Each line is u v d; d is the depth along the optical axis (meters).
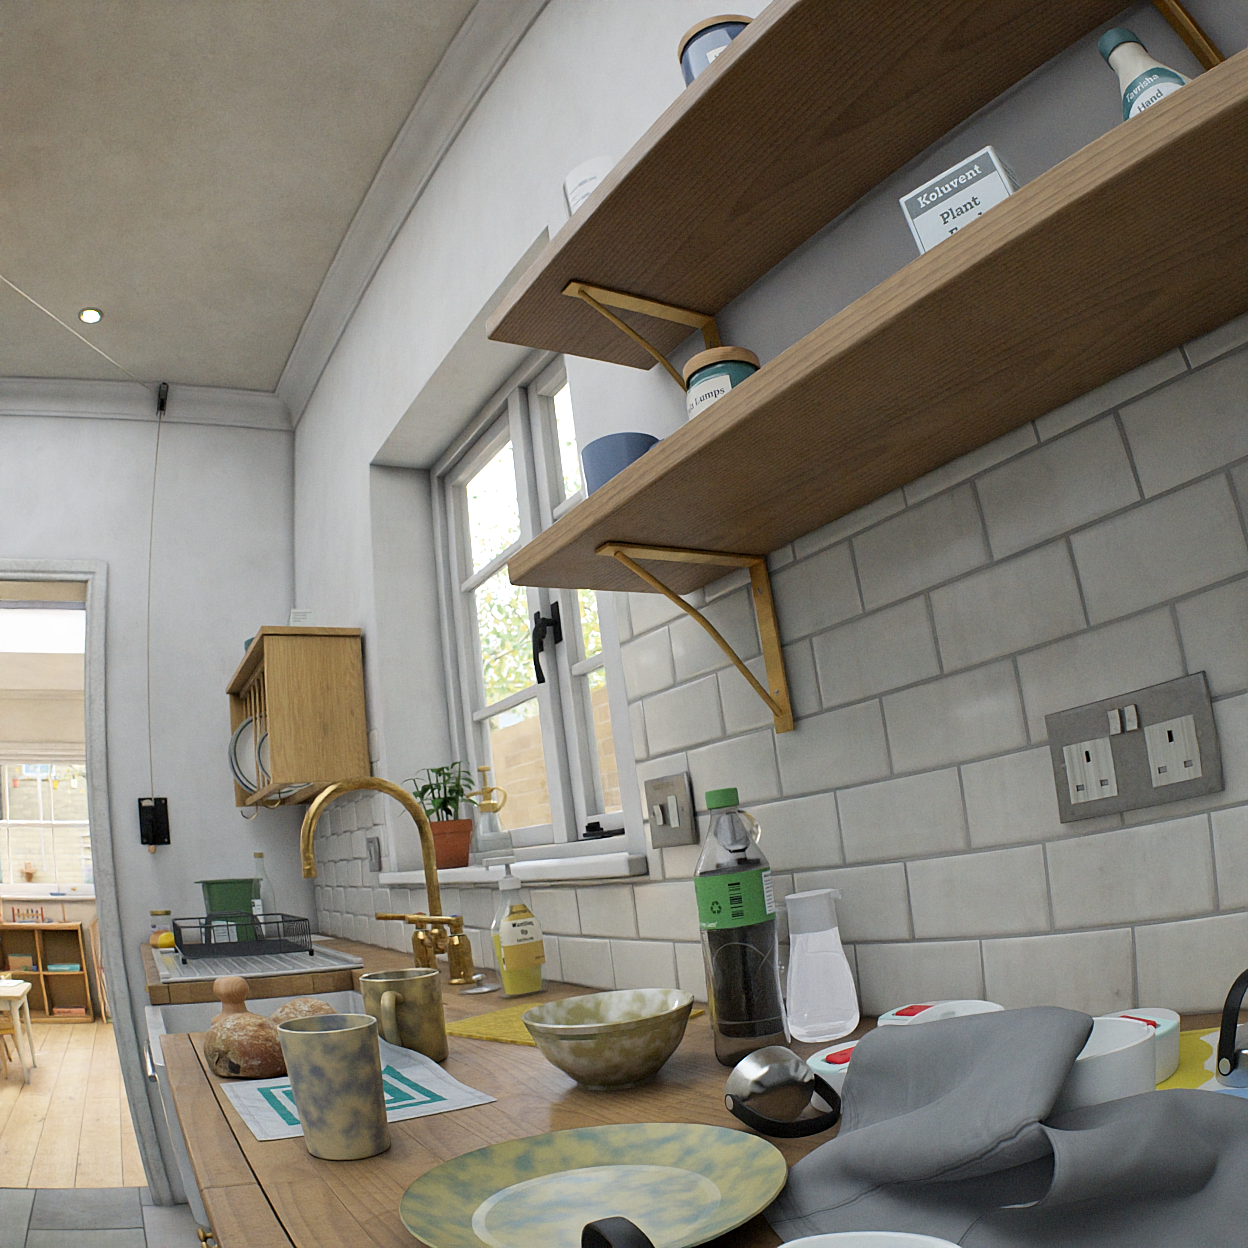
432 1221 0.370
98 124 1.524
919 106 0.630
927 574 0.730
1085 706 0.581
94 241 1.925
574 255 0.829
